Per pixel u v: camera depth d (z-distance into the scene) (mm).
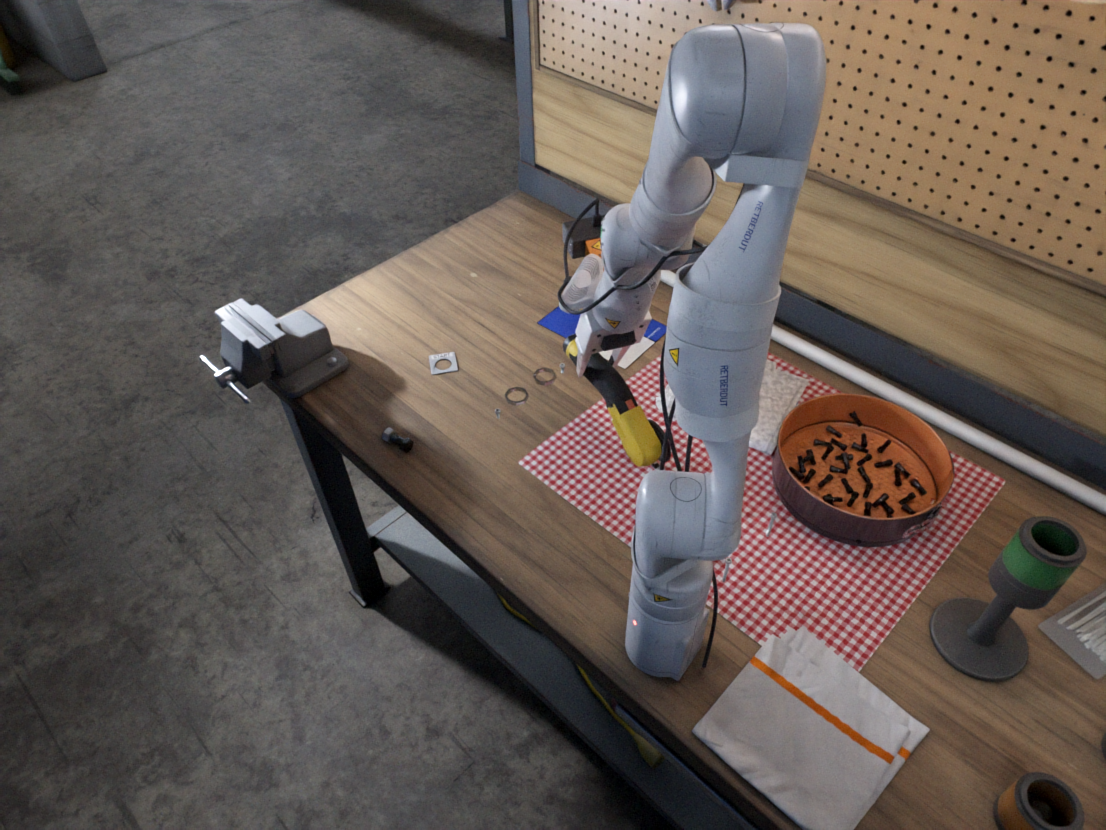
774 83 546
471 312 1533
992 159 1046
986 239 1107
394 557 1952
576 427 1317
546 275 1610
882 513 1179
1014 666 1004
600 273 1051
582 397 1366
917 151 1111
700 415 714
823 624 1058
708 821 1509
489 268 1631
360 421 1338
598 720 1648
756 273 634
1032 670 1009
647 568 835
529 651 1758
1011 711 973
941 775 924
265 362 1348
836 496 1201
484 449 1289
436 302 1557
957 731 958
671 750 1053
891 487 1211
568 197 1730
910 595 1086
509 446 1292
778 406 1308
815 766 929
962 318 1228
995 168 1049
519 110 1704
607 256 890
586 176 1665
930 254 1209
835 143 1193
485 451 1286
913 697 988
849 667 1014
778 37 549
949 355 1279
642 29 1331
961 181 1090
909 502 1190
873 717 967
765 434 1263
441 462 1272
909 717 968
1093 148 957
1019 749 942
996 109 1010
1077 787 911
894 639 1043
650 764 1560
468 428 1322
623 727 1637
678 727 969
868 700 984
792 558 1131
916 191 1143
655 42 1327
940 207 1130
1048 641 1036
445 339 1480
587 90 1531
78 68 4401
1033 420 1226
